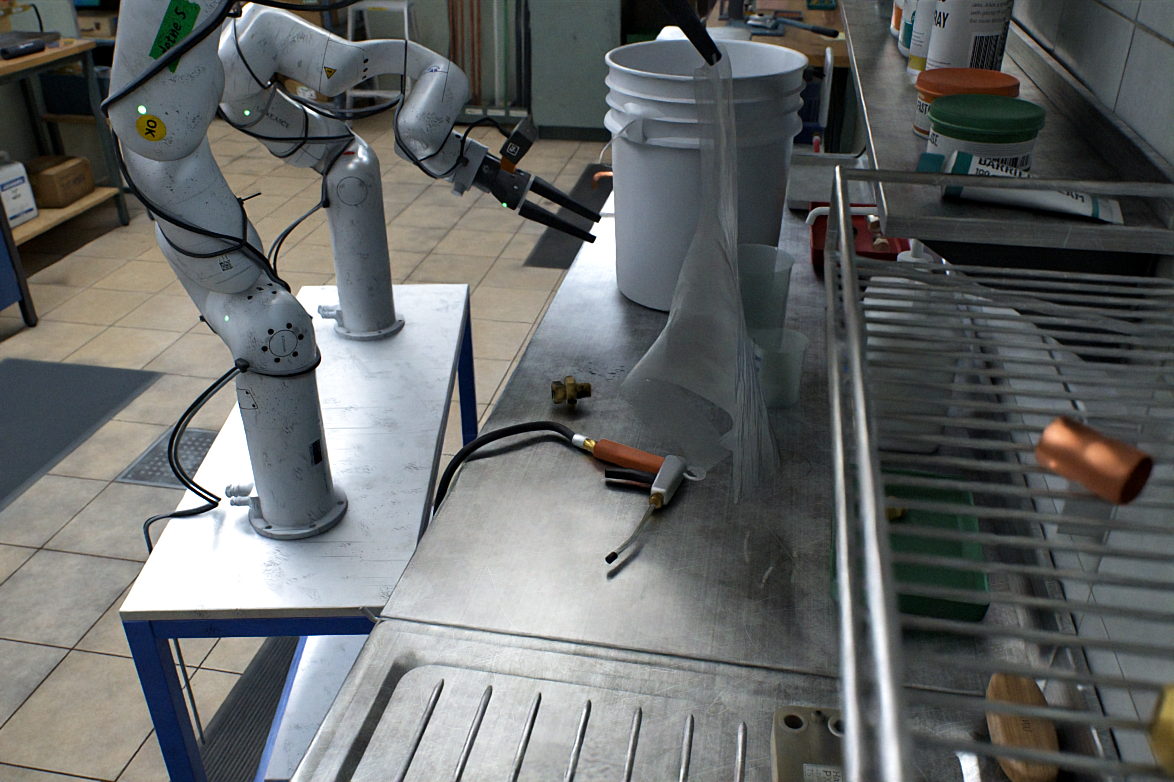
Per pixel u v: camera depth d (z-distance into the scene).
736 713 0.865
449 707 0.872
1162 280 0.610
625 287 1.616
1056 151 0.855
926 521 1.087
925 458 0.437
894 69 1.155
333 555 1.226
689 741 0.835
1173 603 0.655
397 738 0.842
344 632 1.166
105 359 3.368
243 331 1.121
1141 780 0.679
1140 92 0.803
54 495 2.673
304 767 0.807
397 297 1.911
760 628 0.948
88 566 2.412
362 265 1.694
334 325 1.779
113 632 2.211
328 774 0.803
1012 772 0.766
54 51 3.941
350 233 1.664
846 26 1.425
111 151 4.362
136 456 2.840
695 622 0.955
